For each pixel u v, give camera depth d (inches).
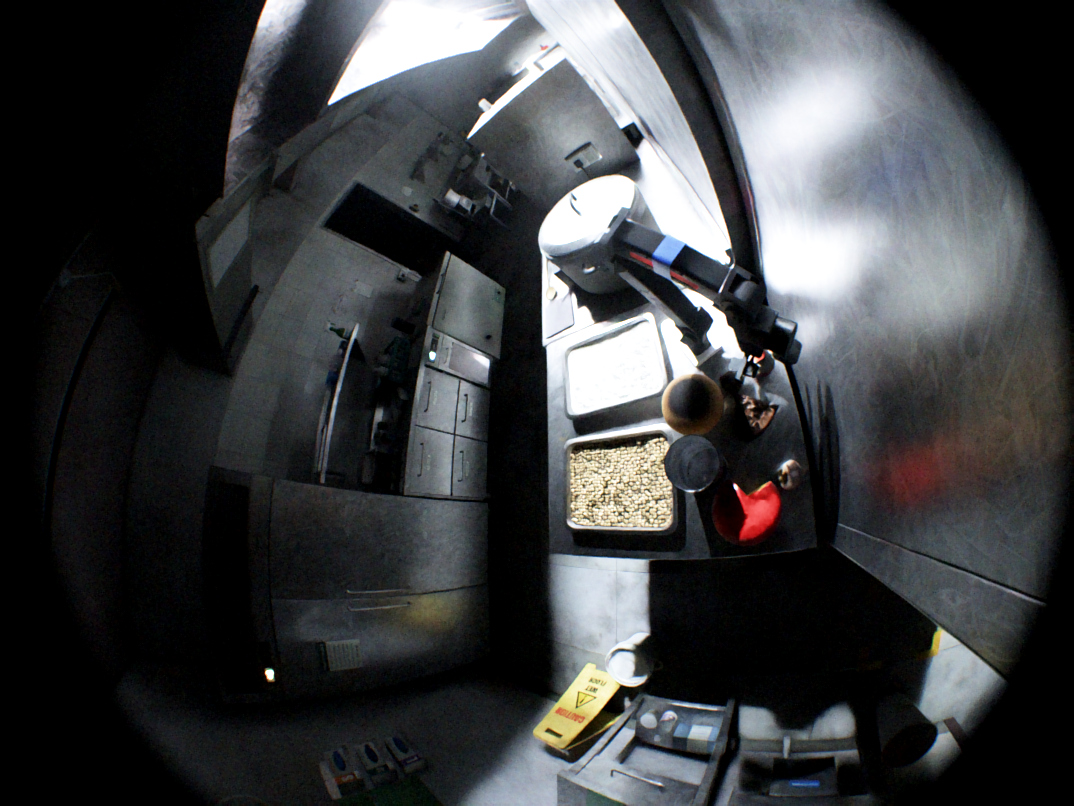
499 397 102.13
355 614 44.86
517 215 137.00
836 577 29.70
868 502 8.72
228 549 28.66
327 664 34.90
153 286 15.77
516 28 75.63
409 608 55.34
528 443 87.21
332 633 39.08
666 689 41.64
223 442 46.77
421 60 33.91
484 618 70.70
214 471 29.95
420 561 61.98
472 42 60.66
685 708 32.45
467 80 110.35
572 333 40.23
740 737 26.75
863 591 25.08
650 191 36.72
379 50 23.04
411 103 117.86
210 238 17.88
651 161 38.05
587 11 8.69
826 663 24.14
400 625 51.87
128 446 20.66
